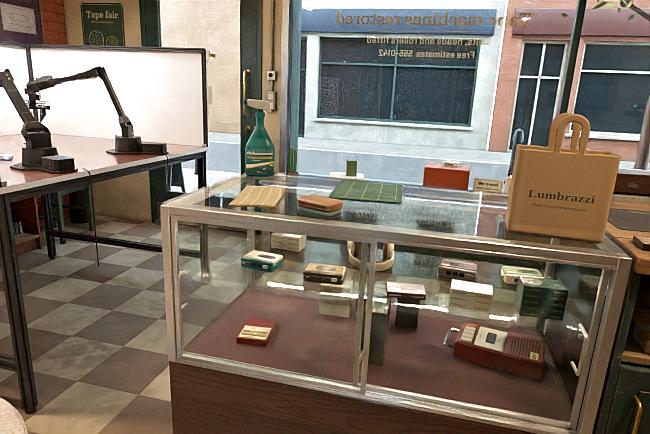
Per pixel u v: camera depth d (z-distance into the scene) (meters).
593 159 1.027
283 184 1.739
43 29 3.833
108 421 1.776
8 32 3.547
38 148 1.891
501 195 1.599
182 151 2.583
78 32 4.054
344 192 1.461
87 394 1.923
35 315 2.543
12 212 3.502
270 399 1.316
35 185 1.683
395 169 8.038
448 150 11.237
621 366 1.061
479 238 1.084
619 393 1.074
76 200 4.145
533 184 1.078
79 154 2.317
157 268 3.266
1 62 2.848
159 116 2.871
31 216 3.466
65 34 4.078
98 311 2.619
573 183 1.051
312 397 1.279
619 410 1.083
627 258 0.993
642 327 1.132
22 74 2.993
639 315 1.197
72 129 3.070
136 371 2.091
